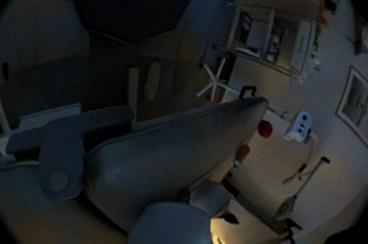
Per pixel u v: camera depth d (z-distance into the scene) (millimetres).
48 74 366
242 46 875
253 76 1176
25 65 237
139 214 127
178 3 405
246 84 1262
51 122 83
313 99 711
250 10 901
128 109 139
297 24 620
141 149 110
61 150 66
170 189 138
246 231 1174
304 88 770
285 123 986
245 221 1193
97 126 101
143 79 786
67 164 60
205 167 190
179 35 768
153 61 762
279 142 1057
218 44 1064
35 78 314
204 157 156
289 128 695
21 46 172
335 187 422
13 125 255
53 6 203
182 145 130
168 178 118
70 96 511
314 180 689
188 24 755
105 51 534
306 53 457
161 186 116
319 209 523
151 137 127
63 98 484
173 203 111
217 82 1153
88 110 627
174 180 129
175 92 1043
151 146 116
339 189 360
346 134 404
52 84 405
